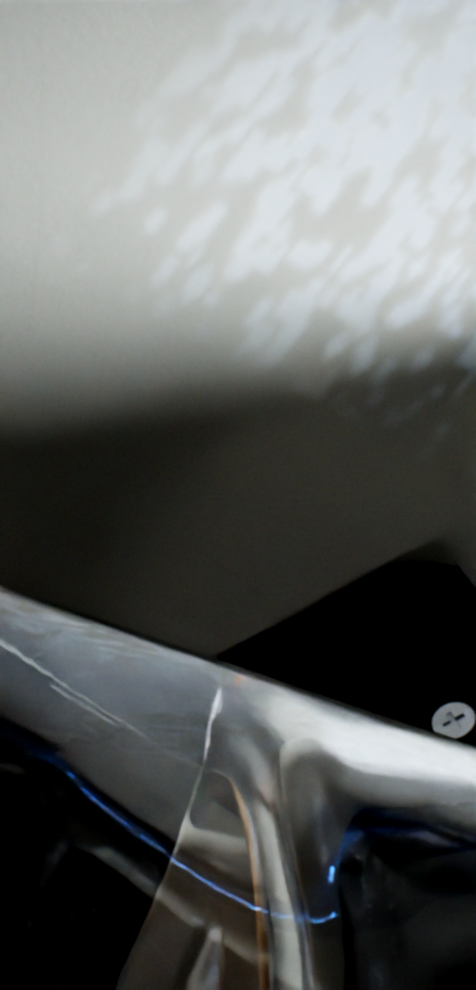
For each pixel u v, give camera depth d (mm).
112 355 176
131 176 166
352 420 193
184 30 159
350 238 179
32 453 179
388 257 182
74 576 190
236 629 204
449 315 189
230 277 176
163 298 175
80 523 186
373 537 204
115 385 178
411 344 190
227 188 170
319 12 163
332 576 205
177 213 170
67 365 175
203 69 162
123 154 164
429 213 181
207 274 175
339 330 185
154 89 162
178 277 174
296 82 167
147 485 187
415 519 205
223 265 175
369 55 168
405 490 202
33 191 163
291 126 169
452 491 205
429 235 182
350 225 178
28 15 153
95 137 162
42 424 178
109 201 166
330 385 189
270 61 164
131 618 197
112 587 193
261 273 178
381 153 174
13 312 169
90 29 156
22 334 171
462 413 199
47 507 184
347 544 203
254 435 189
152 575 194
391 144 174
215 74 163
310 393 189
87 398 178
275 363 185
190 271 174
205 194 170
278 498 195
